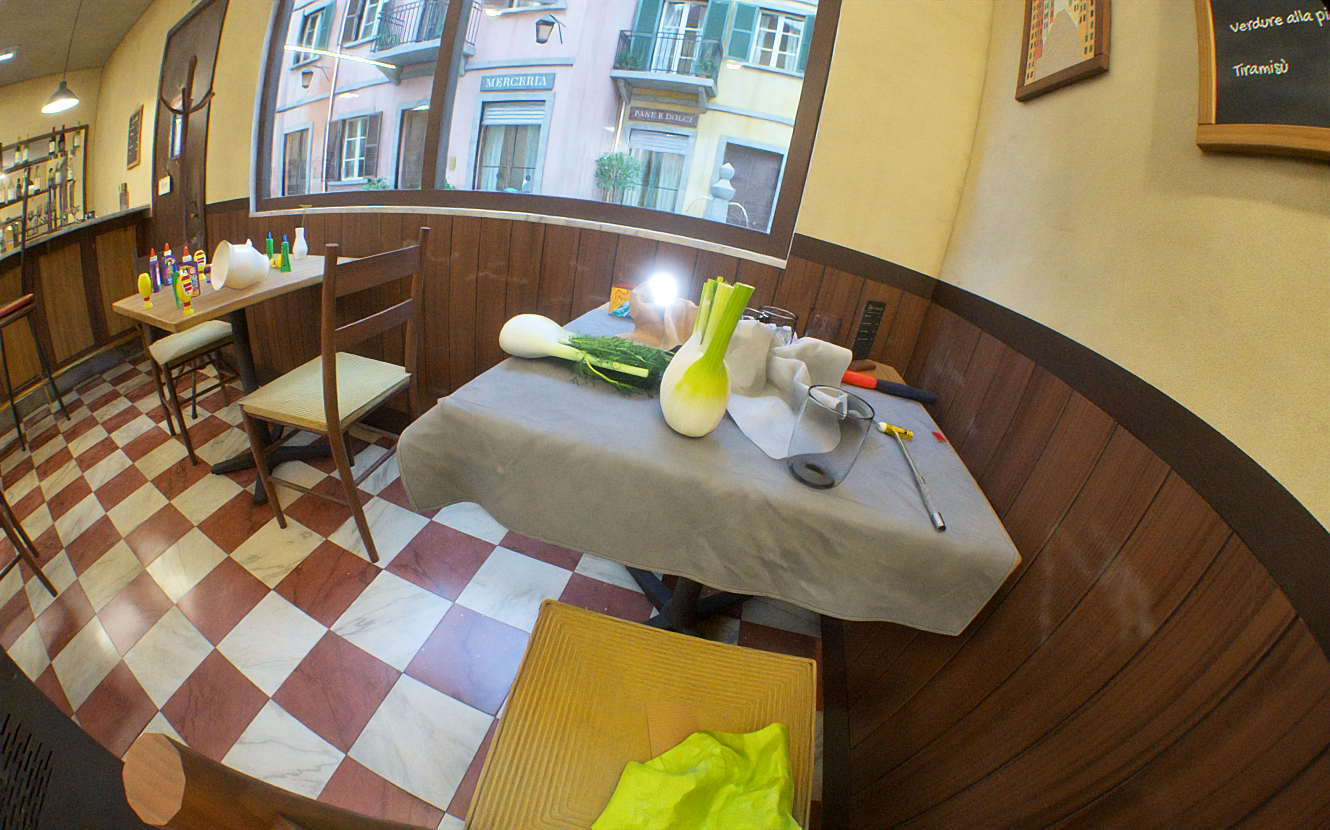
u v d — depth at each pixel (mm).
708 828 367
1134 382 322
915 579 467
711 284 483
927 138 814
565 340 634
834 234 999
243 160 1196
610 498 502
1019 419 565
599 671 541
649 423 549
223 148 1176
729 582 525
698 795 373
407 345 1134
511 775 393
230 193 1288
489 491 550
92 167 1365
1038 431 510
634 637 597
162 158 1244
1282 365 110
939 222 908
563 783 399
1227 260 165
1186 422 237
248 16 817
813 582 501
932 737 522
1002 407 620
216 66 949
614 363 605
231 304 758
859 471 538
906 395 838
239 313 1021
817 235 1012
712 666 574
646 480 481
